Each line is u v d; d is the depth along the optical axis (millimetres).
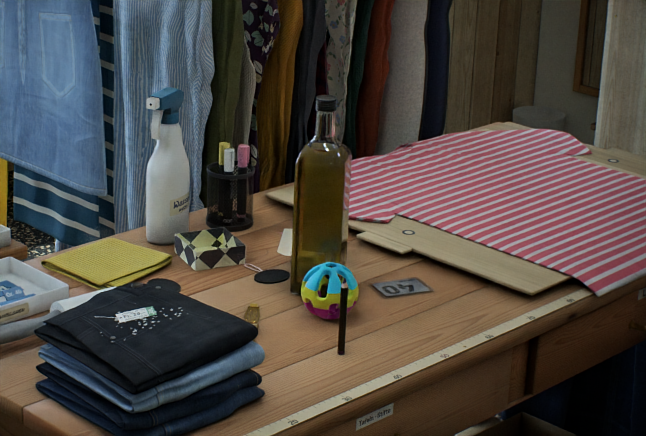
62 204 2927
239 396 2022
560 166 2928
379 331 2269
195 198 2868
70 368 2003
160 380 1914
